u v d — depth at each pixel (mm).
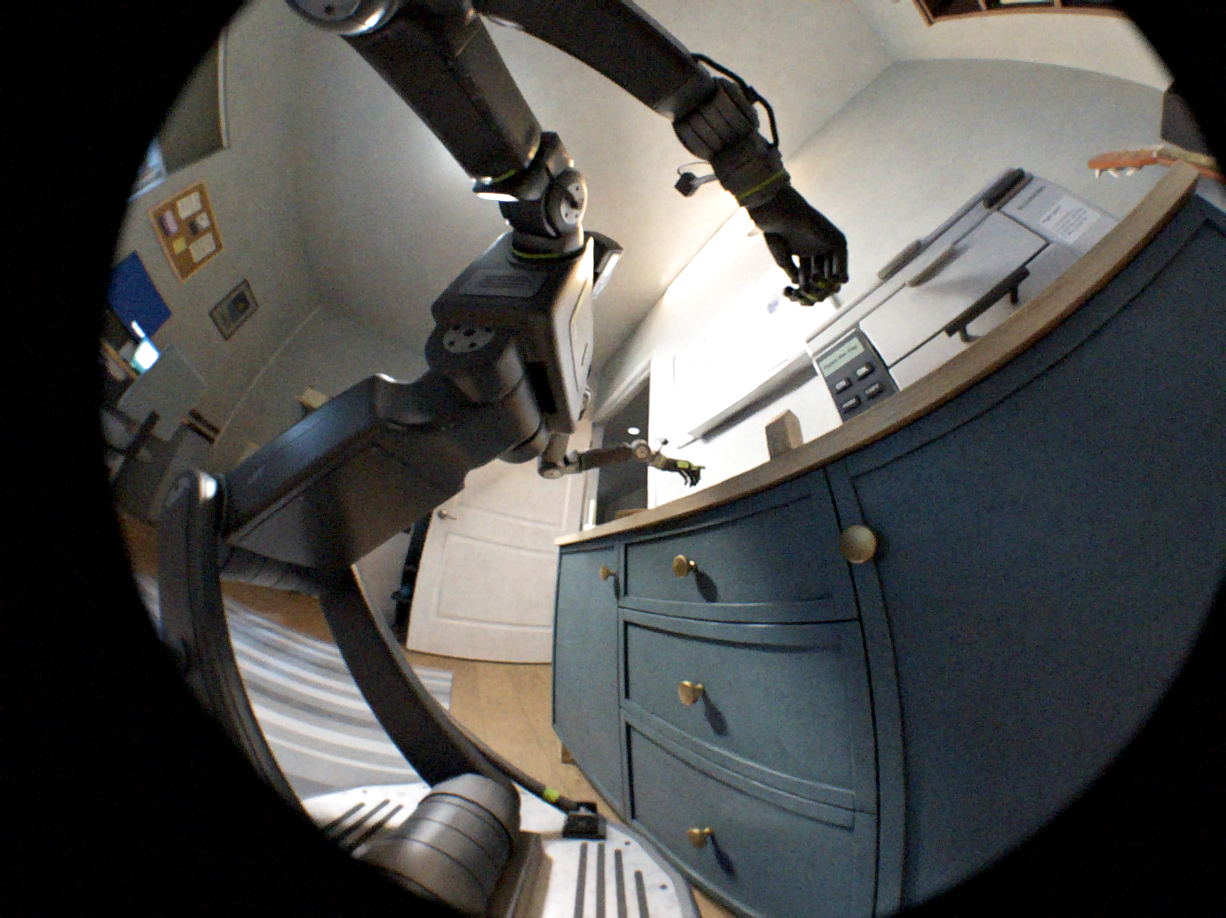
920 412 192
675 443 1319
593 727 329
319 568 151
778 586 246
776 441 329
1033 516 97
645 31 93
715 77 147
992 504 126
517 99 156
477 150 172
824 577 214
